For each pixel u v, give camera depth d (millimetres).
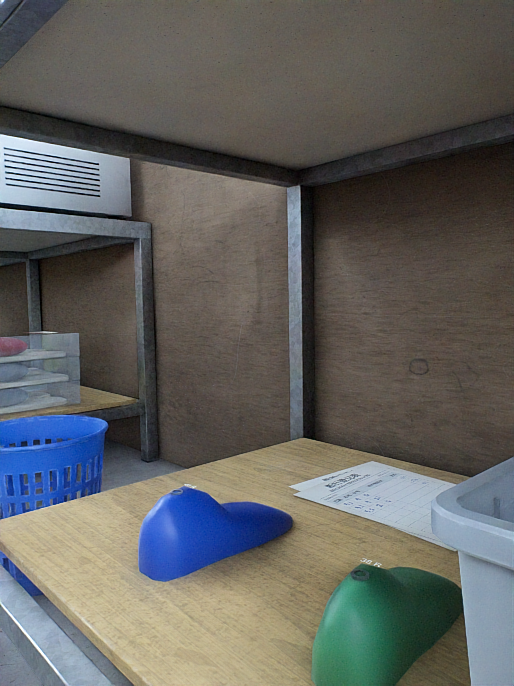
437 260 983
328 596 552
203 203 1483
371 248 1087
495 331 914
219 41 583
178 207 1571
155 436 1713
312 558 634
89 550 665
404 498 813
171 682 432
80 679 460
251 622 510
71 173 1503
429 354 1007
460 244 949
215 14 529
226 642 481
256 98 748
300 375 1194
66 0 443
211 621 513
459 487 377
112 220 1581
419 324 1018
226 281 1431
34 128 786
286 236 1259
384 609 427
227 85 701
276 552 650
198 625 507
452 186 953
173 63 635
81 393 1832
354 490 850
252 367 1377
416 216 1008
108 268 1910
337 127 880
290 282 1198
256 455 1059
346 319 1145
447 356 981
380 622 419
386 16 538
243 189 1358
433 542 668
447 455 993
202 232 1495
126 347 1852
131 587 577
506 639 329
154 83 691
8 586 613
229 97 743
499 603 329
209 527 625
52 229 1464
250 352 1379
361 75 678
